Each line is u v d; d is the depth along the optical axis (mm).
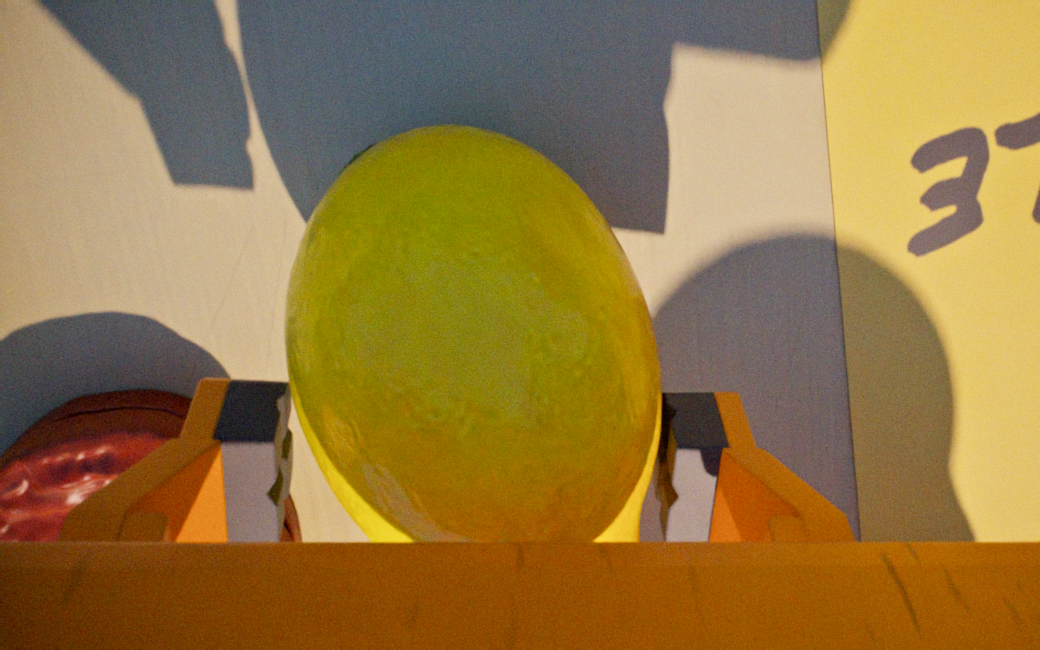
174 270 213
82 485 207
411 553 145
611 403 174
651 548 152
